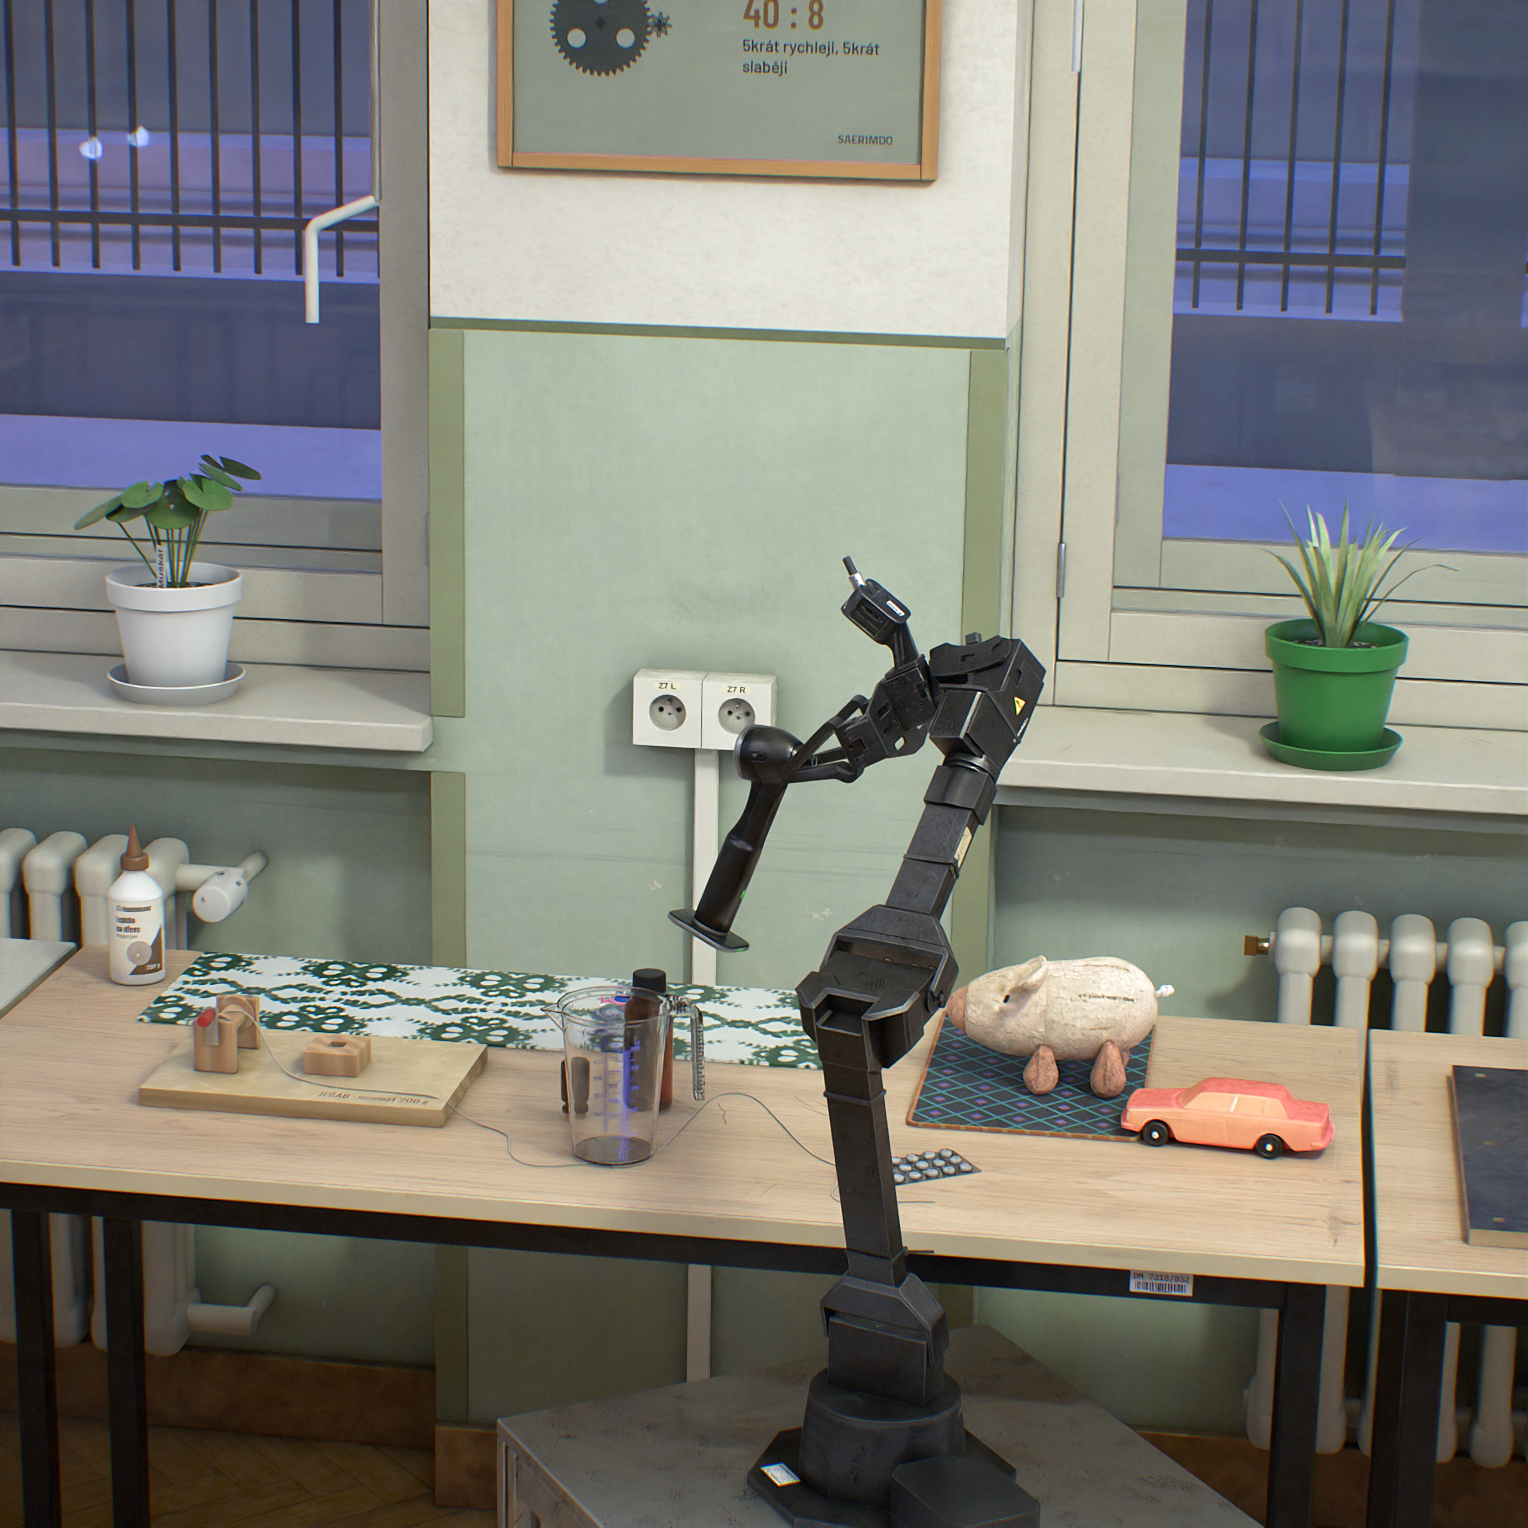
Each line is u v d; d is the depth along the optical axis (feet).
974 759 9.054
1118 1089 10.415
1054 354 12.223
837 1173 8.926
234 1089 10.258
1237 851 12.365
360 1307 13.356
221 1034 10.361
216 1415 13.505
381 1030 10.937
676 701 11.969
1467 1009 11.910
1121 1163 9.965
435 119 11.695
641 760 12.145
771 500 11.841
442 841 12.329
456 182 11.737
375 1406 13.386
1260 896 12.393
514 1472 9.535
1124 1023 10.373
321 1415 13.433
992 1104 10.380
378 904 12.929
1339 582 11.668
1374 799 11.638
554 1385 12.800
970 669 9.208
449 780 12.268
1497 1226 9.417
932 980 8.770
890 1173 8.902
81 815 13.027
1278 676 11.777
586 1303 12.697
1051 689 12.526
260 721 12.191
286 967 11.534
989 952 12.374
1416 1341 9.415
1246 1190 9.778
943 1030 11.026
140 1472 12.048
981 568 11.779
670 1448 9.452
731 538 11.896
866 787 12.042
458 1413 12.884
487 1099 10.385
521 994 11.306
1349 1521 12.874
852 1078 8.739
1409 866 12.280
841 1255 9.636
